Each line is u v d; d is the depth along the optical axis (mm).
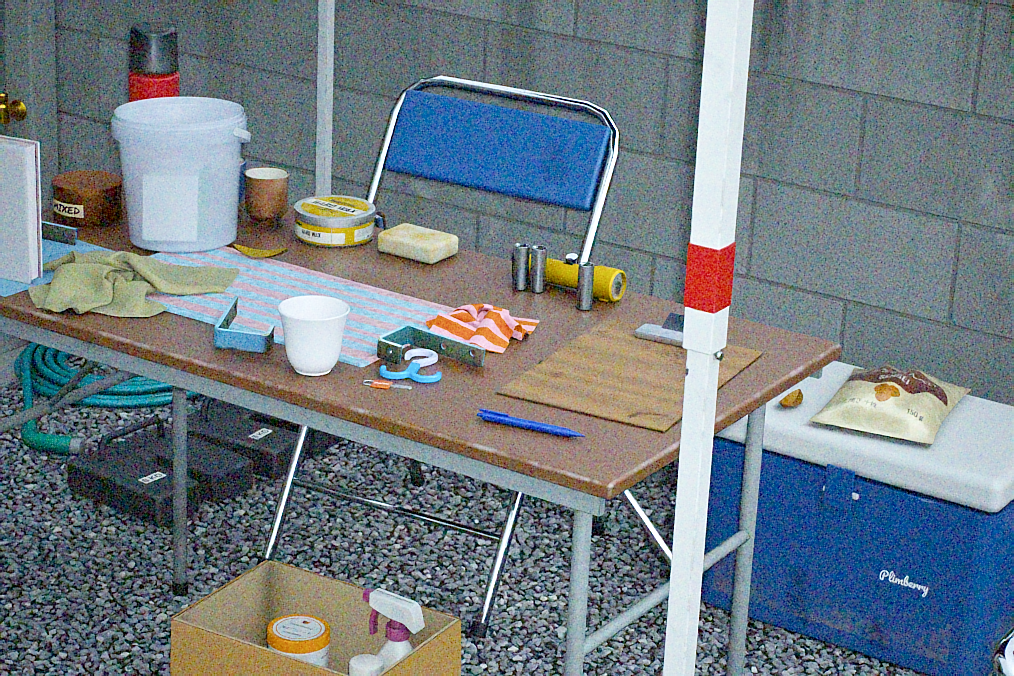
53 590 3964
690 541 2201
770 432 3833
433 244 3413
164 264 3351
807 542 3854
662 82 4405
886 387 3832
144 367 3096
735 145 2075
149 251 3420
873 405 3803
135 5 5071
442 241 3429
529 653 3822
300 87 4883
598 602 3998
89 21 5157
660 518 4328
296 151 4935
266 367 3013
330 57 4595
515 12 4542
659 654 3835
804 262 4342
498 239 4710
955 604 3734
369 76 4777
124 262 3242
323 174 4668
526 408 2922
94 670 3707
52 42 5204
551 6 4494
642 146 4466
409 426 2860
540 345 3130
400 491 4392
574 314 3249
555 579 4077
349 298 3258
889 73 4147
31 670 3700
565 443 2824
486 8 4576
